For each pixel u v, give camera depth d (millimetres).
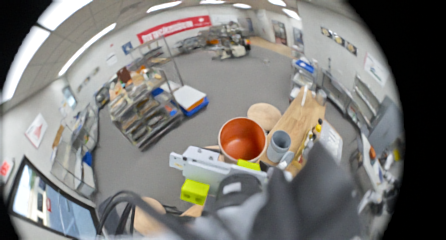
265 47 4125
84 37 669
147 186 1710
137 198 69
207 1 2289
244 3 2228
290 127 533
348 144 974
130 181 1815
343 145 1061
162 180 1717
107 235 1259
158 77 1540
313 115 526
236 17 4559
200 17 3853
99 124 3264
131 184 1781
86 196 1548
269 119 964
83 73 2471
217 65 3258
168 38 4127
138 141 1903
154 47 4102
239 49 3078
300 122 530
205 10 3520
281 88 2215
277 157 425
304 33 997
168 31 3812
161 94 1926
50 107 846
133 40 3205
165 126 2074
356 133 851
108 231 1309
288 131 525
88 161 1942
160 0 1178
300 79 1521
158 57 4591
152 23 3020
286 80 2359
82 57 1864
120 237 84
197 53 4396
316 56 1306
